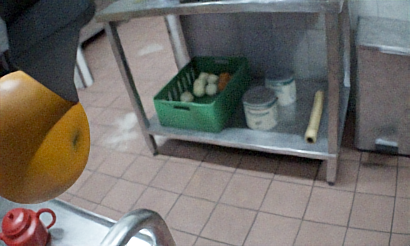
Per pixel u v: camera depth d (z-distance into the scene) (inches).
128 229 13.91
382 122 58.25
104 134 90.35
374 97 56.10
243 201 62.20
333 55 45.02
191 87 83.15
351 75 71.64
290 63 77.15
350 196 57.04
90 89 115.82
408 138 57.27
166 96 74.23
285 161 68.18
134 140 85.15
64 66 4.25
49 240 19.48
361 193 56.87
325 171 63.42
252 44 78.59
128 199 68.59
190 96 76.72
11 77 5.75
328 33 43.40
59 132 5.74
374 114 58.13
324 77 75.22
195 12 49.56
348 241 49.77
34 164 5.44
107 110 100.73
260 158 70.55
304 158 67.64
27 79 5.78
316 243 51.21
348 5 60.07
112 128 91.92
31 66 3.59
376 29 54.68
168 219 62.33
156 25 158.31
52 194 6.12
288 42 74.13
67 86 5.13
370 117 58.92
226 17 77.14
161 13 52.26
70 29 3.44
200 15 79.80
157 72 114.56
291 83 67.72
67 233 19.78
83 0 3.41
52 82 4.54
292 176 64.47
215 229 58.28
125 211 65.97
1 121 5.19
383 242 47.41
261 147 61.70
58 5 3.46
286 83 67.12
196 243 56.65
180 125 70.31
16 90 5.48
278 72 69.83
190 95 76.85
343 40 65.12
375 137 60.94
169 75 110.65
